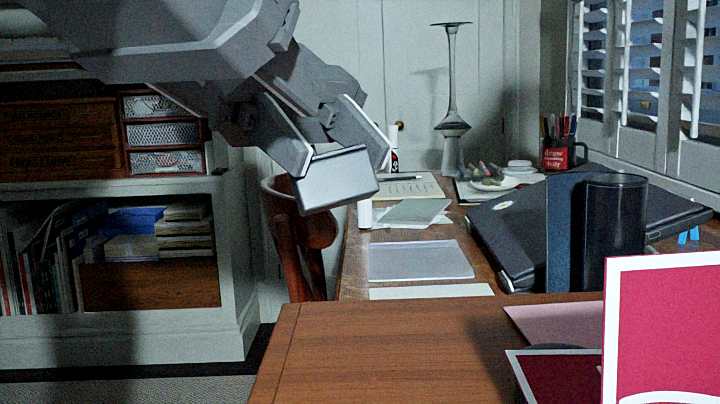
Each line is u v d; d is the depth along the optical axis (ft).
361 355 1.528
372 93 7.917
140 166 7.443
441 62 7.868
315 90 1.066
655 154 4.438
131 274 7.274
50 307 7.359
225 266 7.220
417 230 3.726
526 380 1.160
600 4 5.867
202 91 1.163
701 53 3.607
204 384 6.826
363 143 1.328
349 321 1.740
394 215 3.962
